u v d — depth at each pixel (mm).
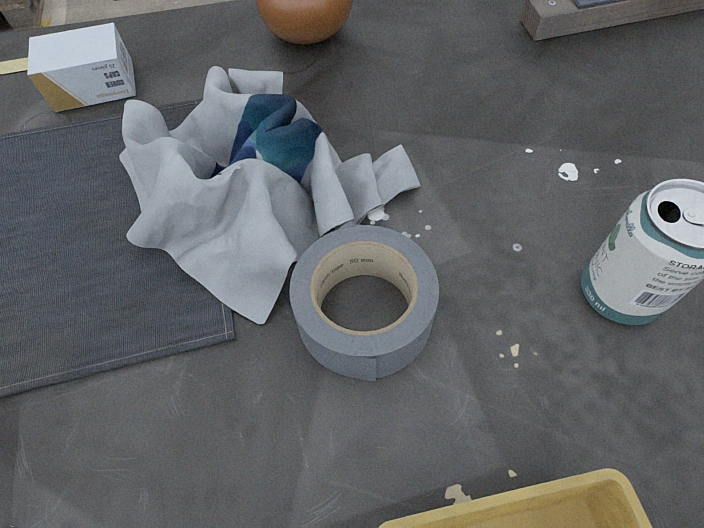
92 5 2289
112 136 536
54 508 352
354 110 552
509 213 471
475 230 463
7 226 477
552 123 531
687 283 338
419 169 504
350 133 534
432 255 450
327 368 395
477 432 368
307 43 589
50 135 539
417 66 587
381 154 516
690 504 340
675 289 345
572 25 595
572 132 523
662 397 378
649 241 326
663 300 359
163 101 570
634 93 549
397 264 401
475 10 639
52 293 437
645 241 328
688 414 371
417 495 348
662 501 342
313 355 396
